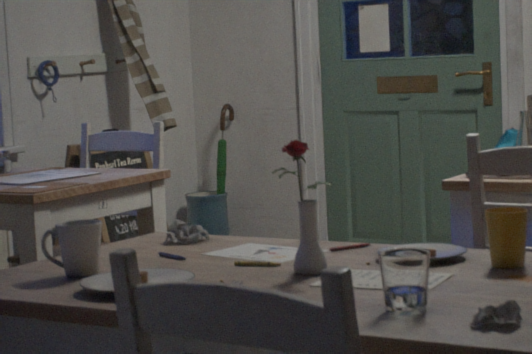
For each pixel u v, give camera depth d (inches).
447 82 212.44
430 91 214.27
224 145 232.83
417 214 218.44
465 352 64.28
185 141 239.85
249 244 100.35
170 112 214.16
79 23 213.25
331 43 223.82
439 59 212.75
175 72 236.76
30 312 81.35
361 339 67.65
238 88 235.78
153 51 230.88
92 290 81.17
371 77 220.24
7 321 83.97
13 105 198.50
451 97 212.36
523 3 203.41
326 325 55.93
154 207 165.91
